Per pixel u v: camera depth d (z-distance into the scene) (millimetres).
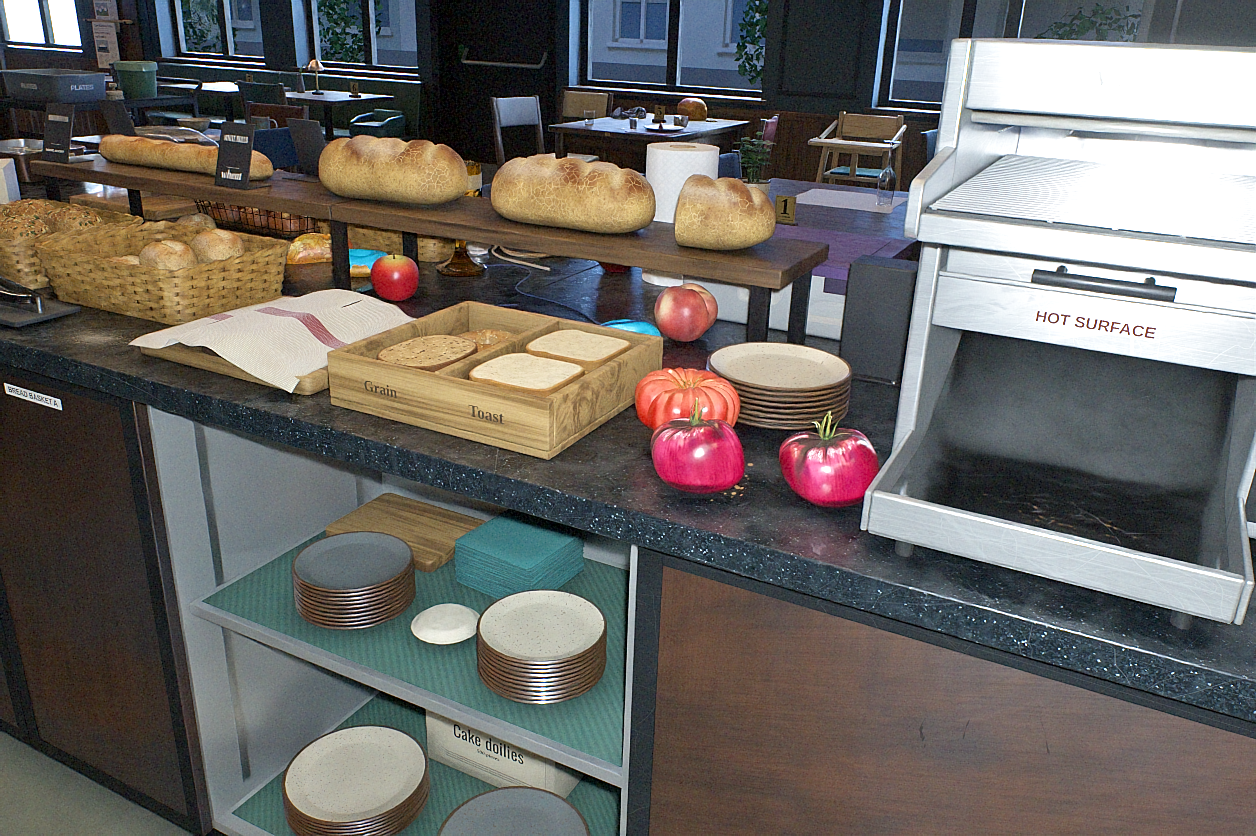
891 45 5903
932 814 924
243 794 1629
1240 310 822
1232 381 1025
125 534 1403
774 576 887
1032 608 803
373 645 1363
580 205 1359
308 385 1183
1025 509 900
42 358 1309
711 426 951
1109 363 1072
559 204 1374
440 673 1310
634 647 1027
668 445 948
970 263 910
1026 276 891
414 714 1836
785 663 947
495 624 1303
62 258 1469
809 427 1107
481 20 7194
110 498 1392
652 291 1692
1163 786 812
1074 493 935
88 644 1548
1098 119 921
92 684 1582
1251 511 867
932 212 802
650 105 6564
